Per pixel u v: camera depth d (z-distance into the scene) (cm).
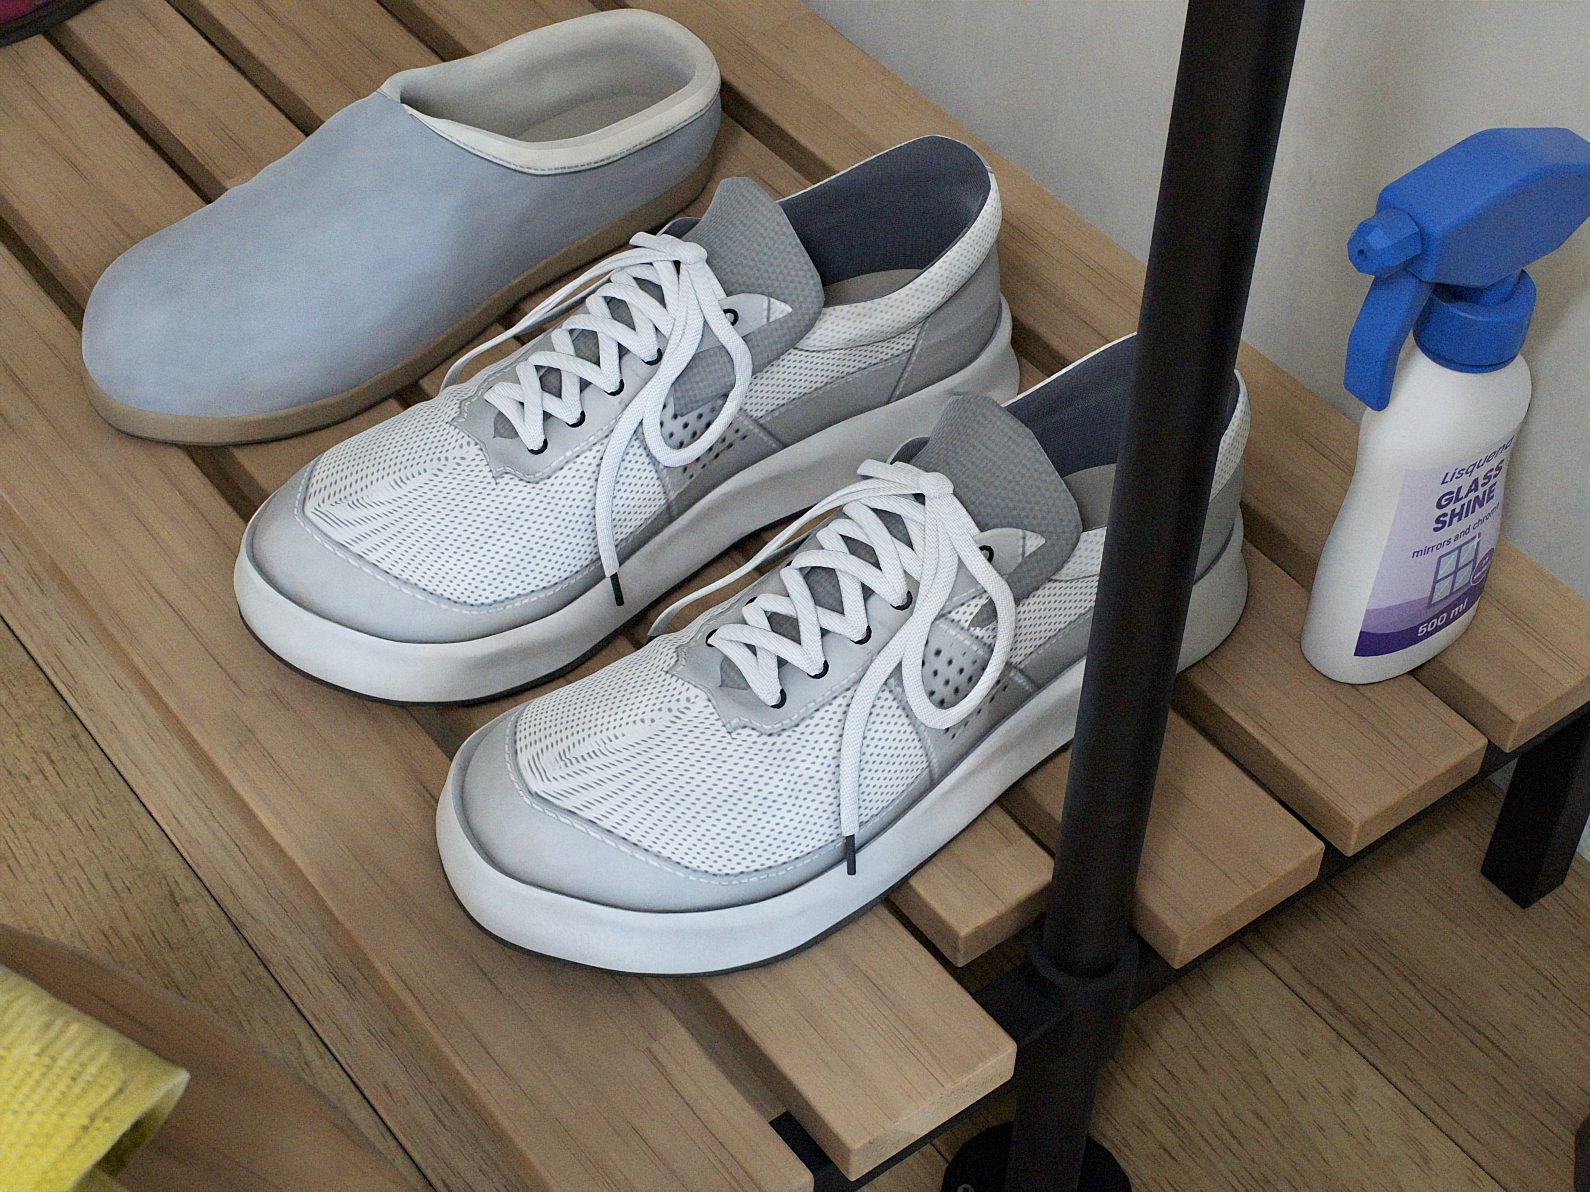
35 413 95.8
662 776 77.4
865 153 108.1
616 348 86.3
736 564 91.5
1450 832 104.9
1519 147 76.1
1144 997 83.9
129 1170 41.0
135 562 90.7
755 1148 75.3
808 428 91.2
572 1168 74.7
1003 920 81.8
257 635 85.6
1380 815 84.9
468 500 85.2
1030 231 104.9
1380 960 100.4
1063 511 79.7
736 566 91.4
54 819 103.3
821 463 91.7
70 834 102.8
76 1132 30.2
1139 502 66.9
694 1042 77.8
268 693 86.7
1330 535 86.0
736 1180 74.5
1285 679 88.5
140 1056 32.7
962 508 79.3
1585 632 90.4
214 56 111.5
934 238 96.3
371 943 79.9
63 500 92.7
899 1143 76.9
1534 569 92.5
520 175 97.4
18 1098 30.5
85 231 103.1
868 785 78.8
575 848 76.2
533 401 86.2
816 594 79.8
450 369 90.7
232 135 107.7
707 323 86.4
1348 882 103.0
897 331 90.0
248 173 106.0
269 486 93.5
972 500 79.9
